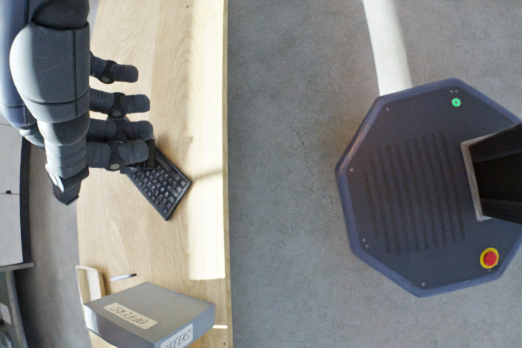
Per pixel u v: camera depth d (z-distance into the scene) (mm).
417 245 524
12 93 78
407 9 772
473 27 674
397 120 562
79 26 73
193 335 577
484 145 399
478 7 662
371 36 823
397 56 786
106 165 153
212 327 671
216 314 668
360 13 840
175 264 730
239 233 972
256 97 981
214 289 675
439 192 515
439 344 657
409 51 769
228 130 1018
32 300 1681
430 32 739
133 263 799
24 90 73
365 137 590
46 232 1557
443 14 718
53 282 1512
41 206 1601
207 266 688
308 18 918
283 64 947
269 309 905
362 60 834
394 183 556
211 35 735
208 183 702
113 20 949
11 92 77
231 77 1030
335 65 871
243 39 1022
